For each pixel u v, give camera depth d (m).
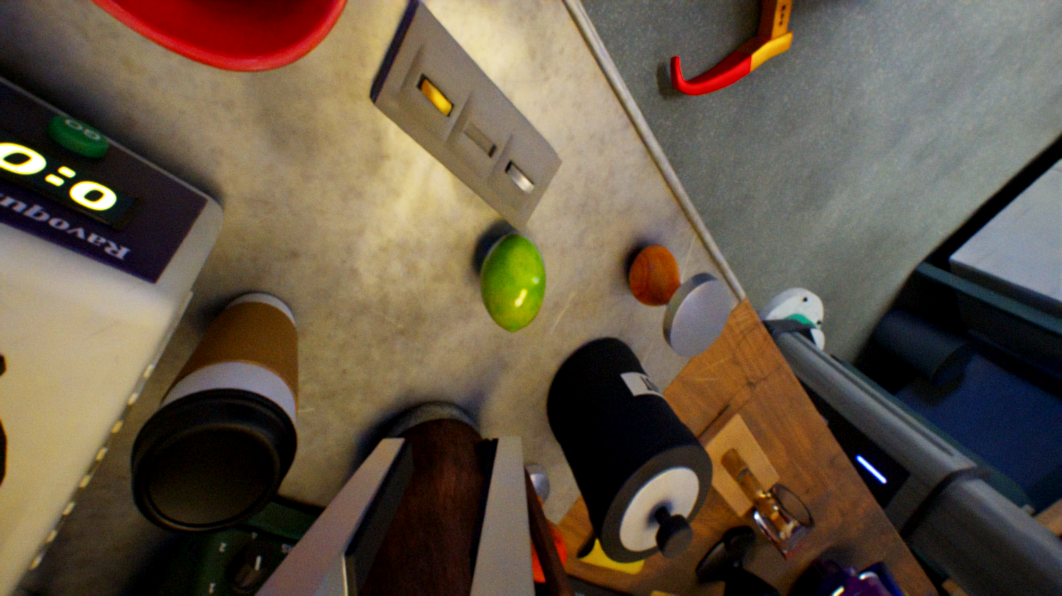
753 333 0.507
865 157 1.837
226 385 0.209
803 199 1.820
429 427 0.346
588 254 0.372
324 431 0.350
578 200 0.345
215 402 0.202
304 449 0.351
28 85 0.217
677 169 1.524
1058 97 2.067
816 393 1.726
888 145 1.852
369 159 0.275
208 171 0.250
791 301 2.014
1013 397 2.360
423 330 0.344
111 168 0.204
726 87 1.454
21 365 0.166
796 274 2.020
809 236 1.935
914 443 1.496
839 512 0.825
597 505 0.340
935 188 2.080
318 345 0.317
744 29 1.388
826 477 0.744
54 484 0.188
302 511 0.363
